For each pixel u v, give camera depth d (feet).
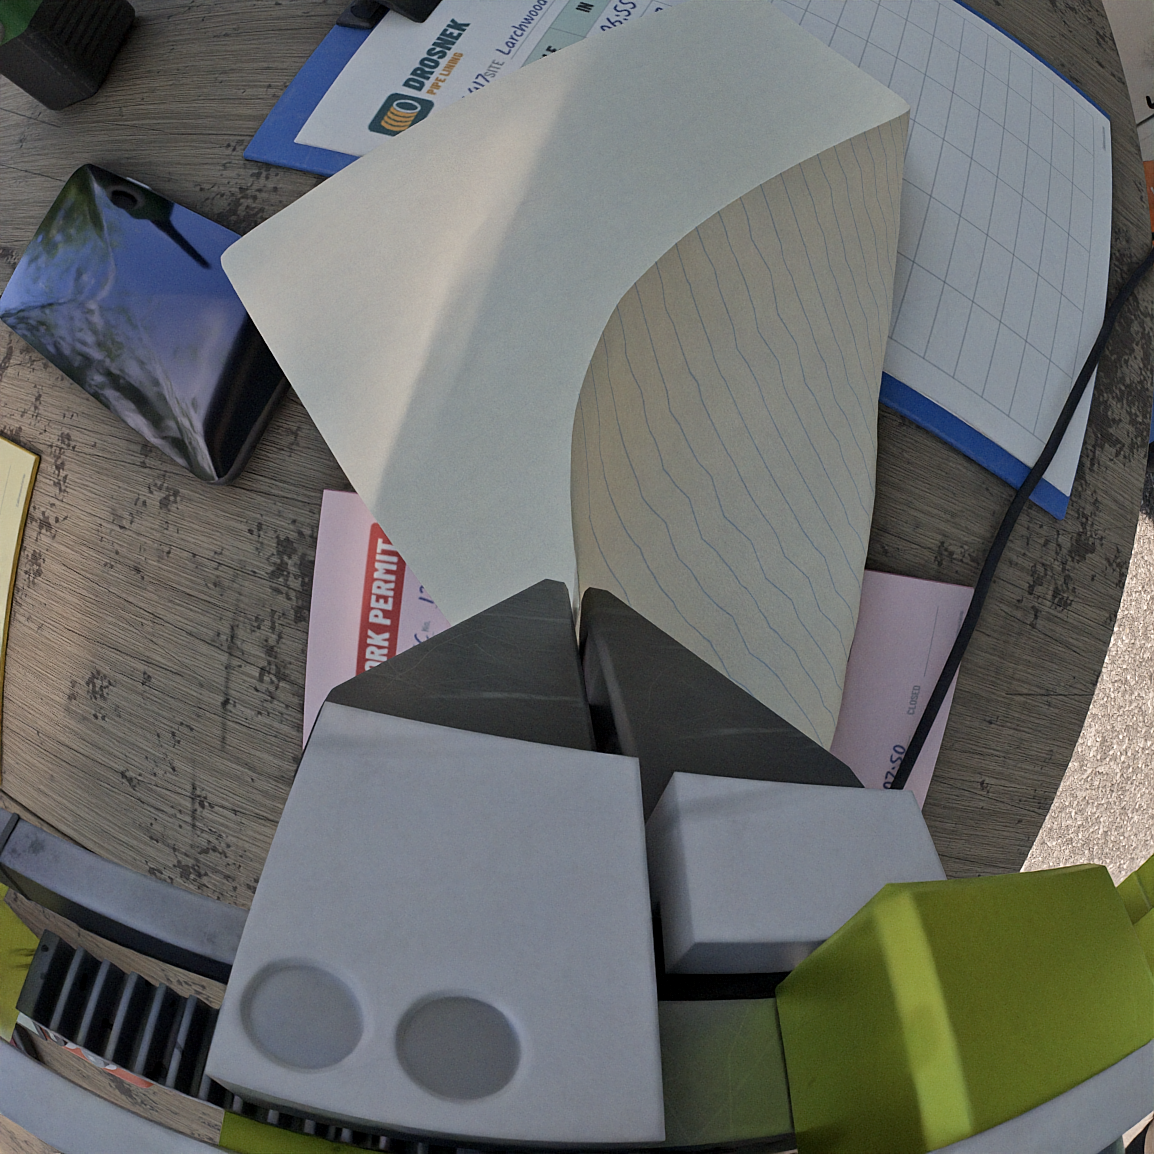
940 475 0.613
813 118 0.544
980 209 0.570
